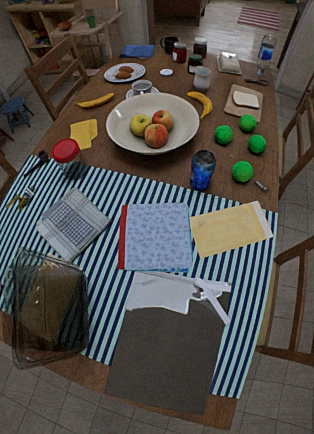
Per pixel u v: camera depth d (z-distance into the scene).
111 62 1.059
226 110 0.828
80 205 0.655
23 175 0.722
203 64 1.021
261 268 0.577
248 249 0.602
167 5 2.801
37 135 1.889
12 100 1.771
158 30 2.925
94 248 0.616
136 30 1.926
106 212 0.662
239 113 0.821
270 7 3.687
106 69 1.024
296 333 0.588
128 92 0.884
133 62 1.044
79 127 0.815
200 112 0.839
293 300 1.221
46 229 0.616
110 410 0.984
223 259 0.593
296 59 1.683
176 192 0.684
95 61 2.138
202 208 0.659
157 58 1.057
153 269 0.584
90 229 0.619
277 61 2.476
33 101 2.163
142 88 0.877
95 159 0.750
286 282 1.274
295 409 0.937
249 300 0.543
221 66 0.969
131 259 0.590
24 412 0.964
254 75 0.984
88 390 1.034
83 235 0.609
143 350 0.499
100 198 0.683
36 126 1.950
